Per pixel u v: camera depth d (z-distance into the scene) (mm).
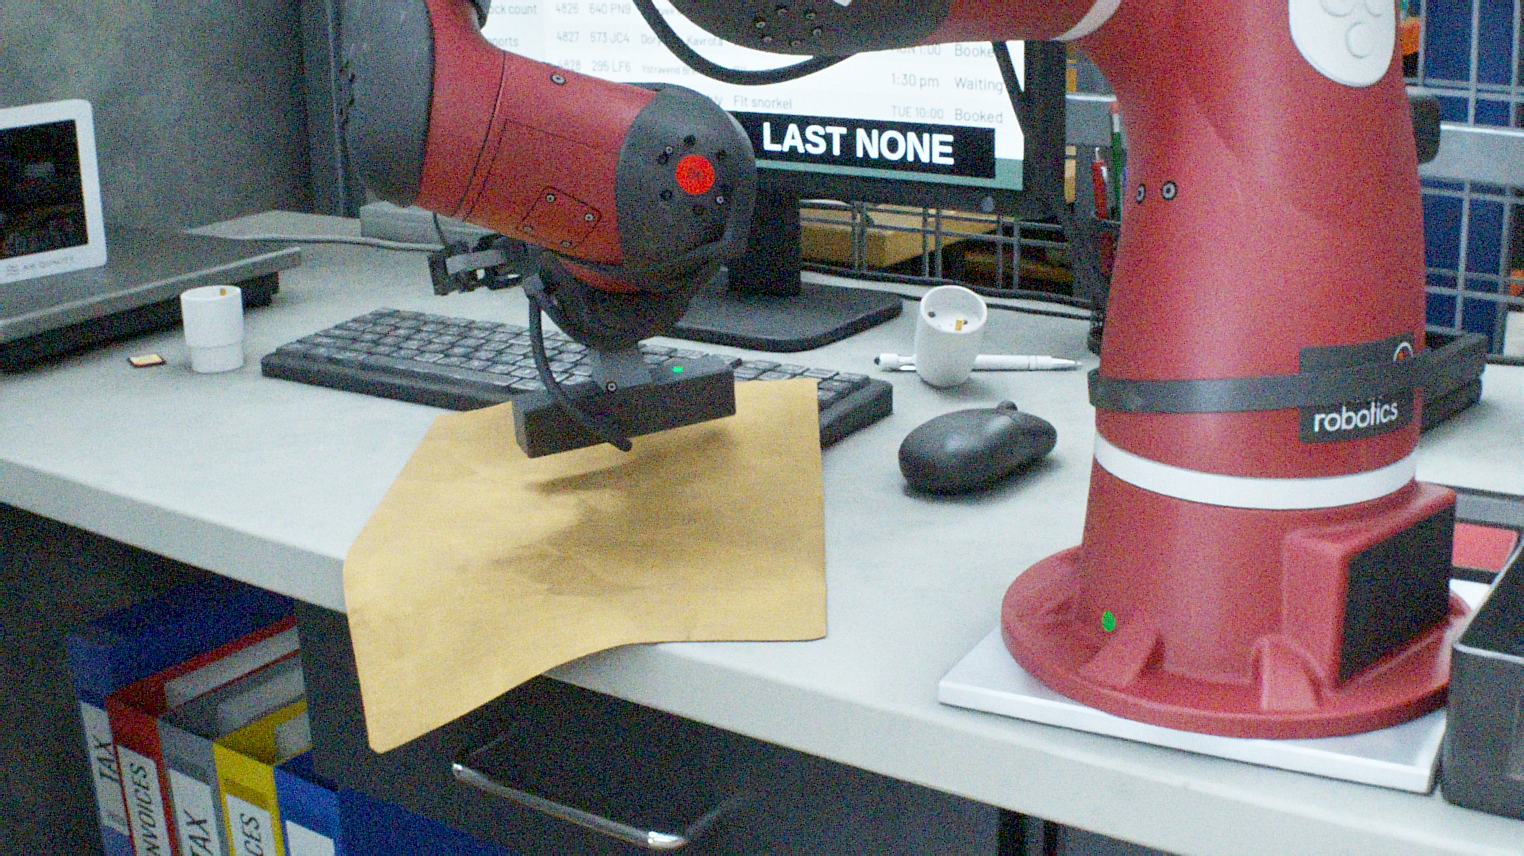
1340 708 657
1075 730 696
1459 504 922
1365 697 665
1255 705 663
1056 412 1116
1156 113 686
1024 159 1193
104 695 1600
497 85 804
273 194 1992
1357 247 649
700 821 825
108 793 1645
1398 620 693
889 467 1020
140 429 1128
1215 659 686
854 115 1261
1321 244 648
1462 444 1031
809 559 879
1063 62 1192
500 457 1050
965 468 951
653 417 1000
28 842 1826
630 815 872
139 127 1823
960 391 1167
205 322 1247
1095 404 721
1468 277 1336
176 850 1572
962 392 1165
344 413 1152
